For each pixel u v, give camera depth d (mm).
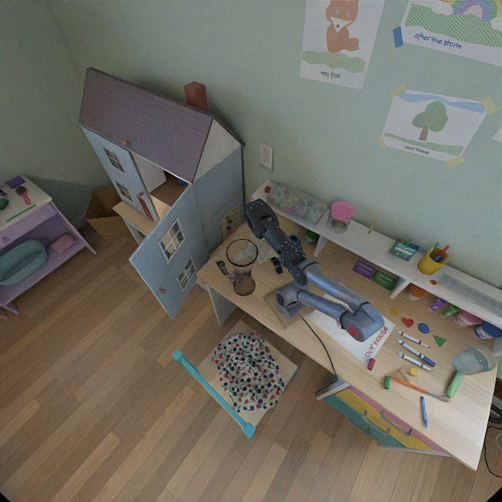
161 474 1287
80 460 1322
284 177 1219
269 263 1179
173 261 1083
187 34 1019
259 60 911
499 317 844
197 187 1085
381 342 963
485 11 531
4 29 1356
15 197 1604
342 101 833
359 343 963
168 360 1611
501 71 578
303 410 1443
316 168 1073
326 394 1282
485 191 754
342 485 1253
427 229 947
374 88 754
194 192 1085
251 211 884
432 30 604
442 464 1291
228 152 1141
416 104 718
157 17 1052
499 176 710
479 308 864
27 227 1584
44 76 1594
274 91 956
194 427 1403
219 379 1168
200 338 1691
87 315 1790
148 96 1065
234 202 1403
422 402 841
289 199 1156
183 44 1063
